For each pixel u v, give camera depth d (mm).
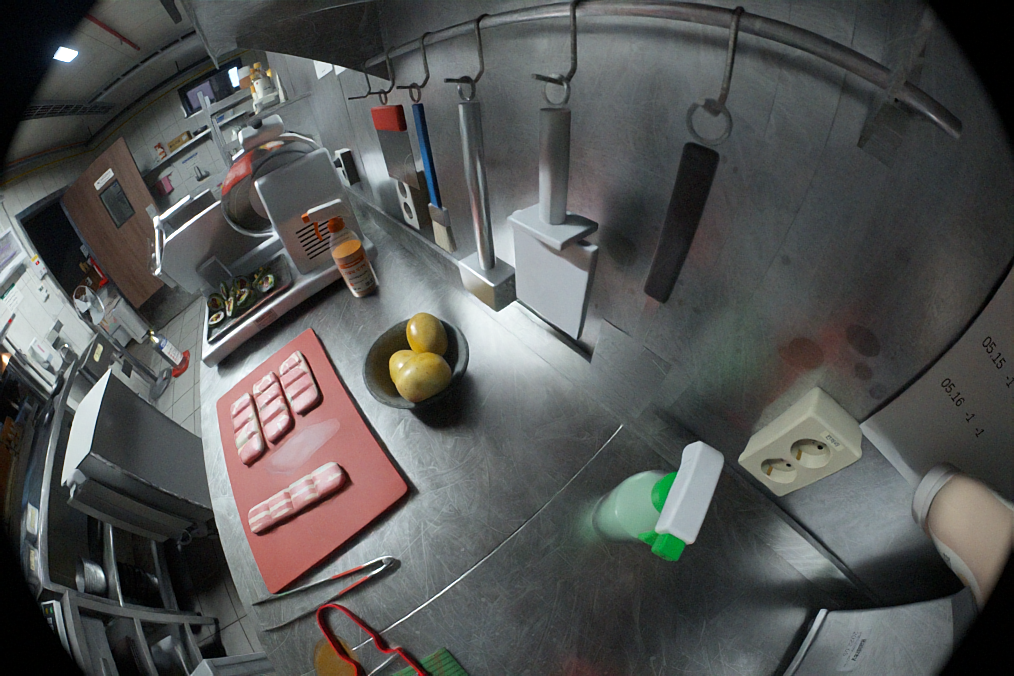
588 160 242
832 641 114
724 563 284
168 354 1482
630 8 93
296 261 604
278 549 302
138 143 1240
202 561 805
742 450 278
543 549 332
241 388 486
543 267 267
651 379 244
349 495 365
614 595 284
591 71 178
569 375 479
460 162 386
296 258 599
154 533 571
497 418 455
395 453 422
